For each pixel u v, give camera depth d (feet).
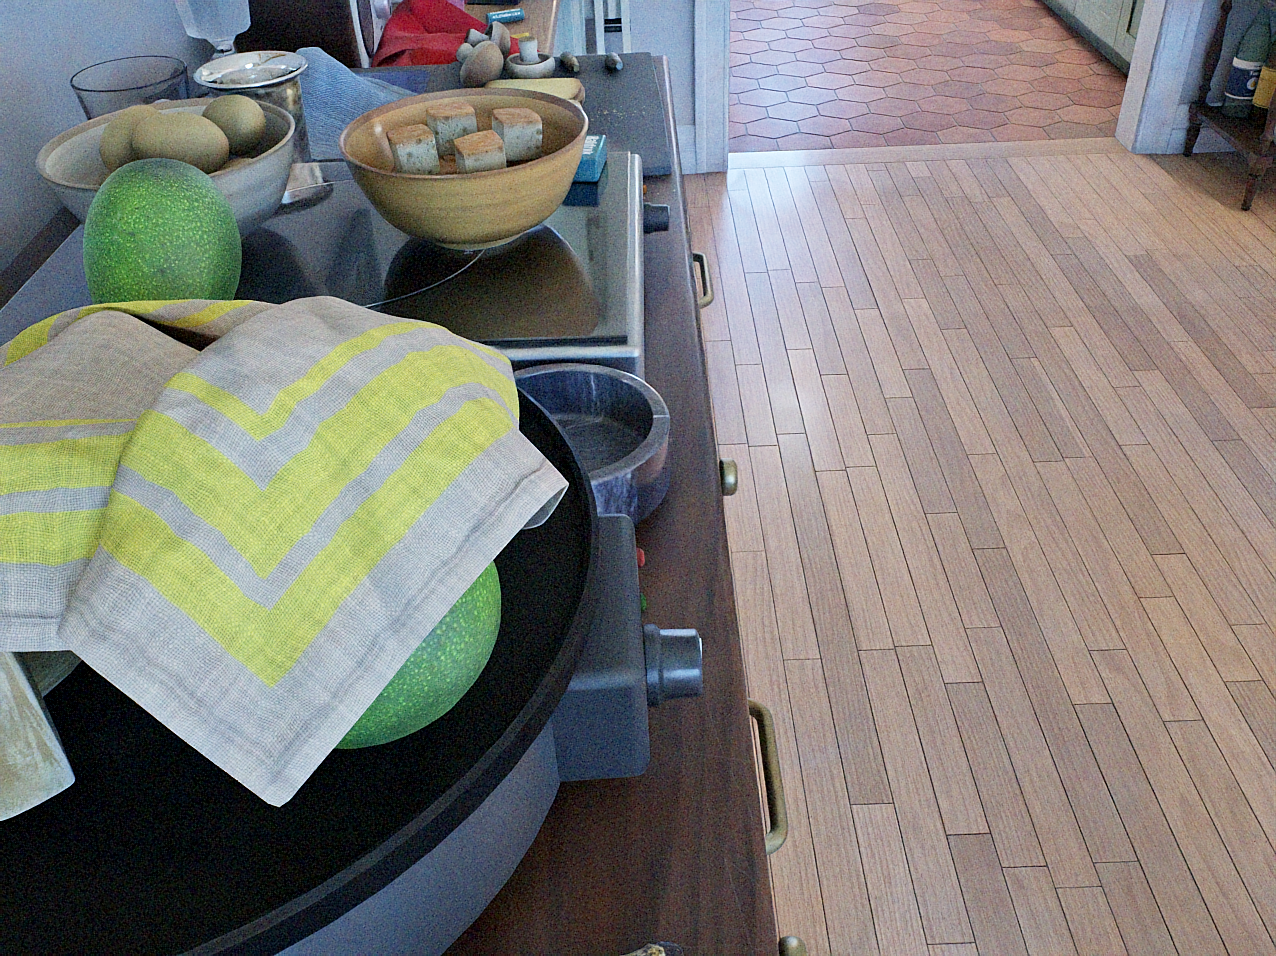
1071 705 5.264
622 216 2.377
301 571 0.915
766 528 6.366
